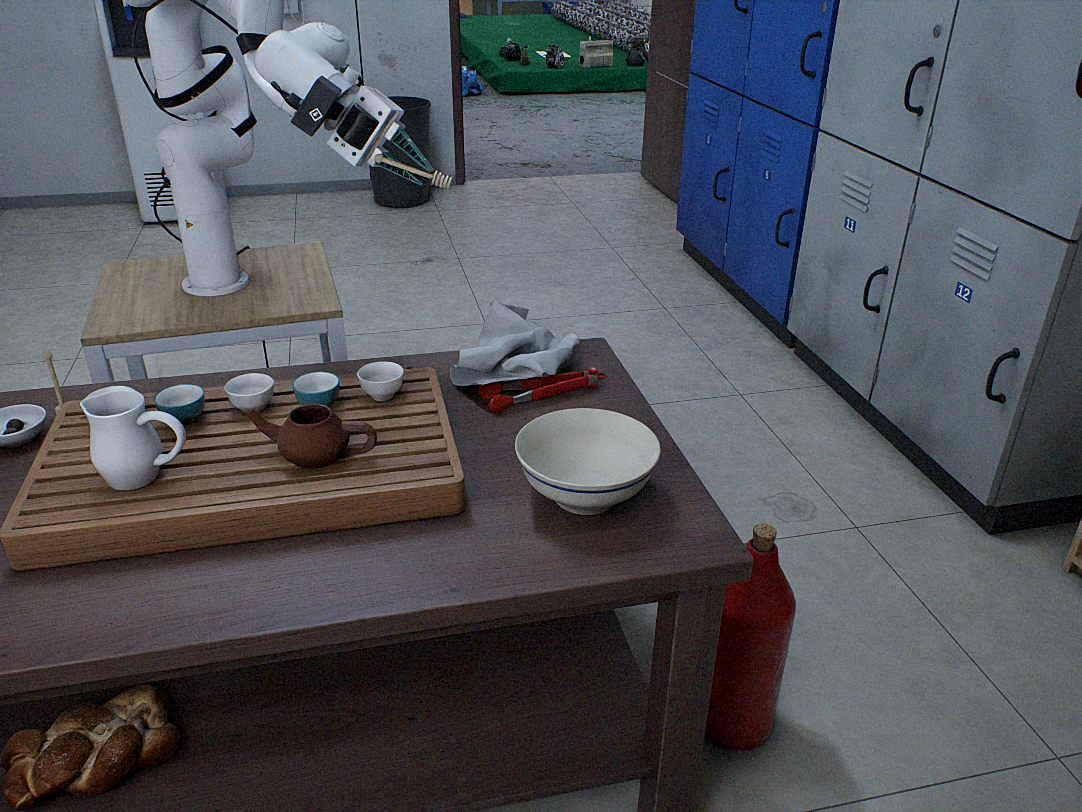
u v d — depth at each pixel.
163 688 1.305
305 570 0.965
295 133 3.876
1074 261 1.560
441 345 2.644
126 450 0.971
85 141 3.703
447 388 1.330
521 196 3.999
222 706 1.277
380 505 1.019
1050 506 1.870
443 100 3.951
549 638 1.402
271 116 3.820
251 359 2.550
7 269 3.146
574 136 5.043
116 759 1.132
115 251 3.319
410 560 0.982
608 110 5.691
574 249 3.392
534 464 1.091
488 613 0.936
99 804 1.136
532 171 4.374
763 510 1.939
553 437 1.125
